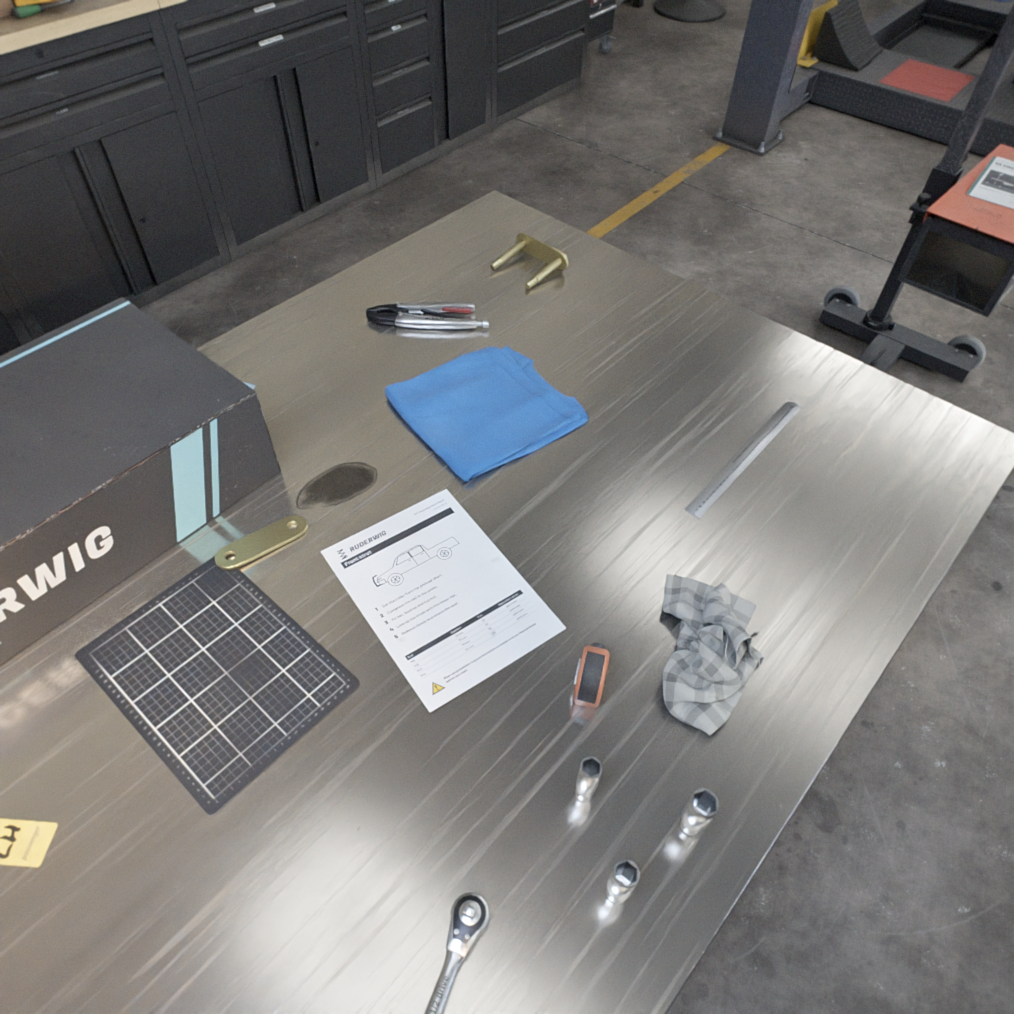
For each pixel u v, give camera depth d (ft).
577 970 2.469
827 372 4.431
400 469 3.871
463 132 12.145
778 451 4.008
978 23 15.487
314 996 2.408
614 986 2.442
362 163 10.865
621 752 2.940
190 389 3.425
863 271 10.152
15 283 8.043
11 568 2.925
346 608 3.334
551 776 2.875
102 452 3.165
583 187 11.461
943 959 4.979
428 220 10.765
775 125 12.259
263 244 10.248
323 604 3.344
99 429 3.251
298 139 9.930
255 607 3.316
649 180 11.641
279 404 4.164
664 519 3.694
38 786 2.813
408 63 10.599
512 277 4.990
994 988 4.879
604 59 14.696
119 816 2.750
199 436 3.311
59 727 2.960
